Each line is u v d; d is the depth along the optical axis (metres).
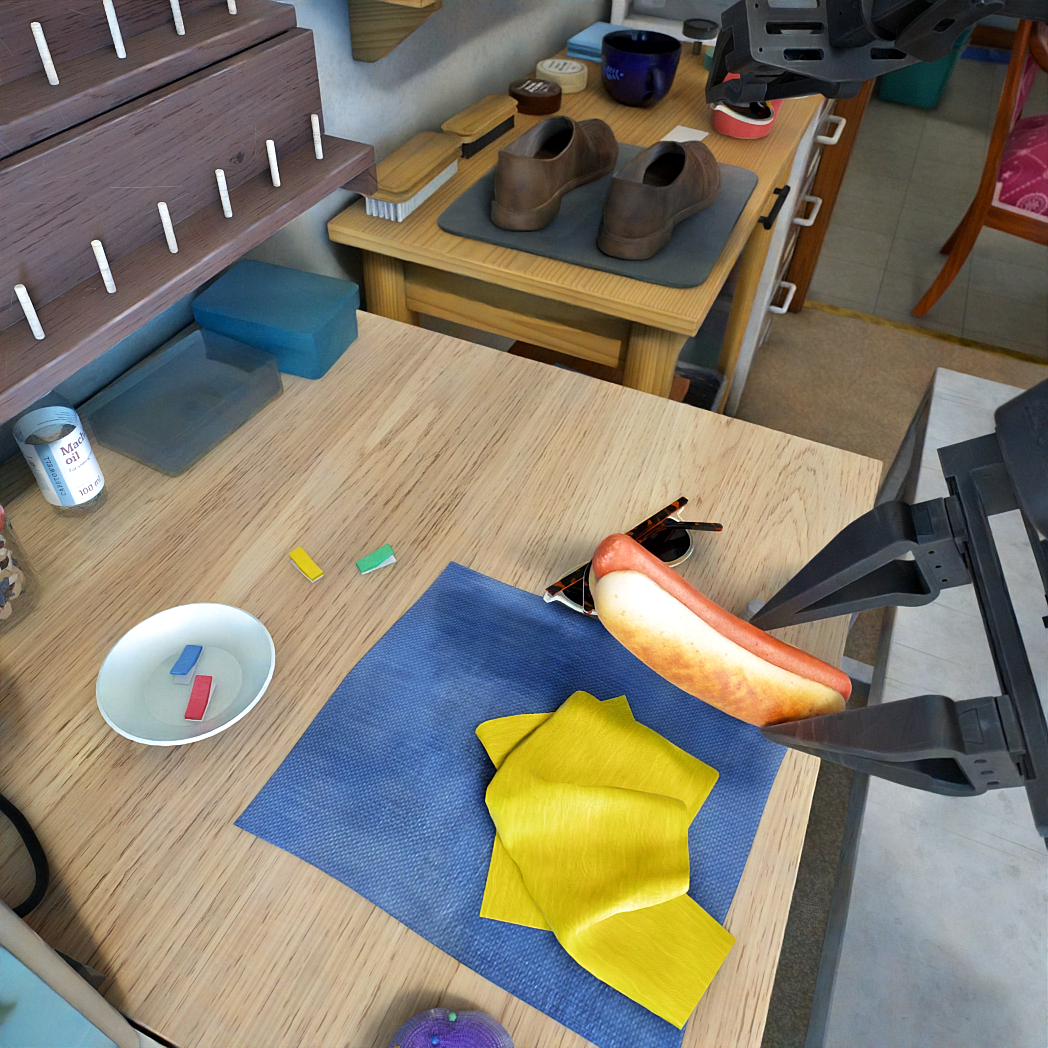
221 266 0.518
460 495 0.637
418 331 0.789
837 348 2.159
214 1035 0.382
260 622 0.519
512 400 0.721
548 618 0.556
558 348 0.943
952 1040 0.477
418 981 0.402
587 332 0.913
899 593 0.351
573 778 0.462
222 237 0.522
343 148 0.623
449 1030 0.353
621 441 0.689
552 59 1.244
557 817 0.440
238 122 0.552
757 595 0.580
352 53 0.884
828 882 1.197
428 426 0.692
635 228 0.842
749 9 0.501
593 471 0.662
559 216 0.933
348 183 0.648
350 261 1.008
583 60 1.323
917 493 0.800
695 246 0.898
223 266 0.520
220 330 0.718
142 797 0.460
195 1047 0.379
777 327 2.216
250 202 0.556
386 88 0.962
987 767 0.285
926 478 0.816
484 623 0.552
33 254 0.444
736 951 0.417
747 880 0.442
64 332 0.443
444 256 0.878
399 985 0.400
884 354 2.149
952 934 0.518
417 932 0.416
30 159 0.426
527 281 0.856
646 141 1.105
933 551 0.328
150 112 0.485
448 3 1.026
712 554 0.605
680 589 0.330
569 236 0.901
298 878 0.433
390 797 0.465
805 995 1.093
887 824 0.566
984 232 2.659
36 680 0.509
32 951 0.274
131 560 0.578
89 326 0.448
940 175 2.957
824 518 0.636
